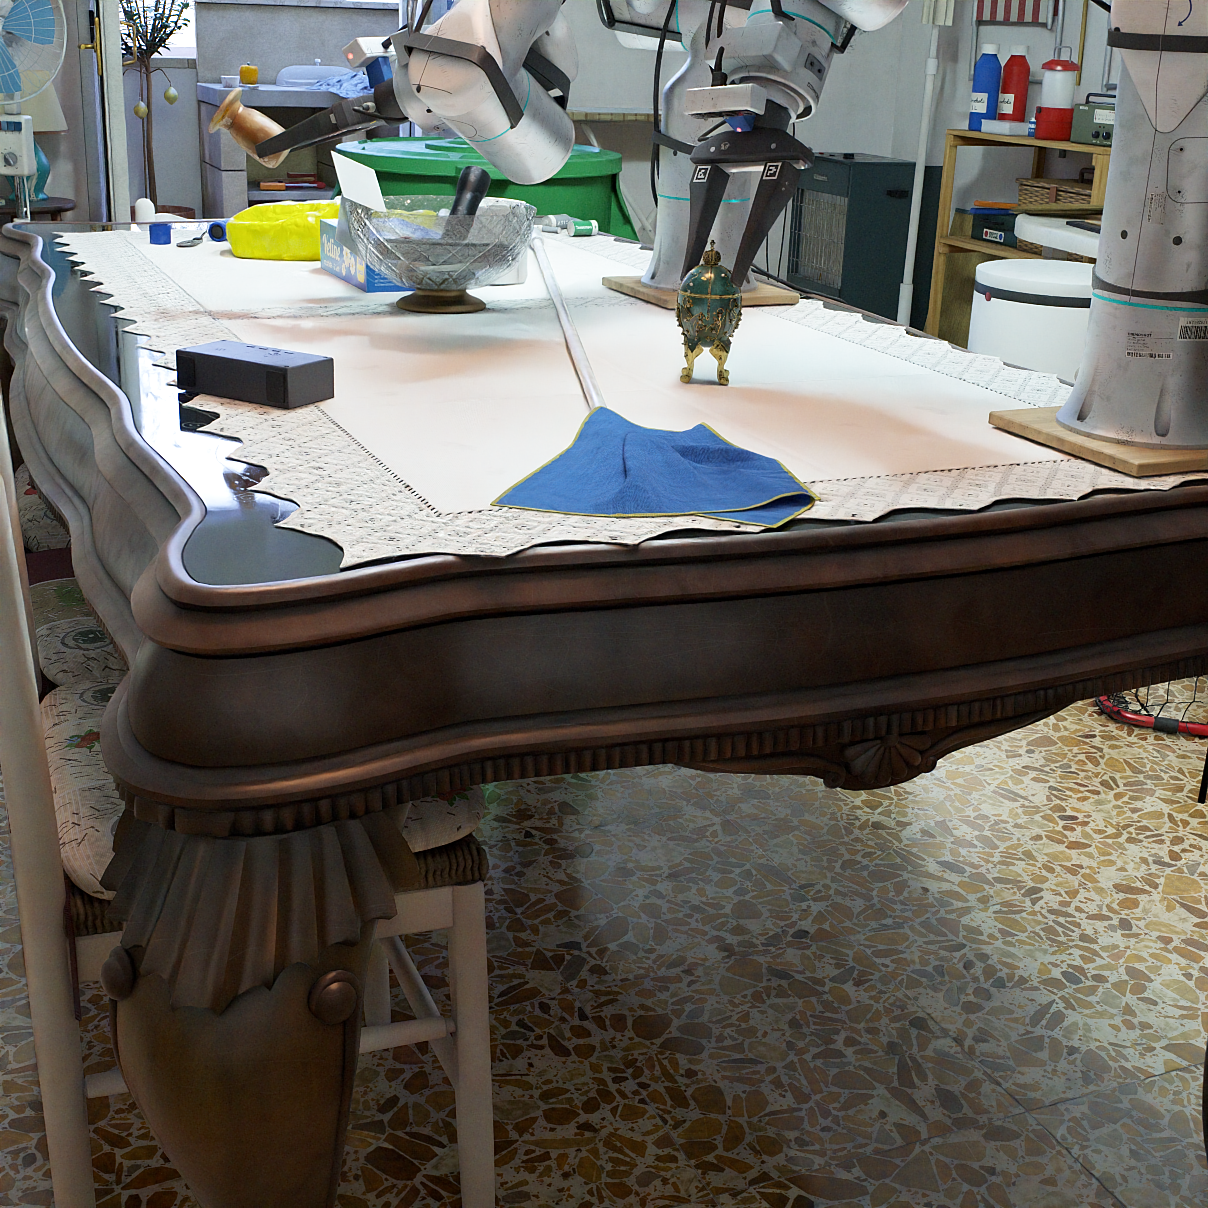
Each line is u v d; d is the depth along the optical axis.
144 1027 1.002
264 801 1.007
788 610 1.167
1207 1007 2.022
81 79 5.059
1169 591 1.319
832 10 1.603
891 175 5.806
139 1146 1.696
